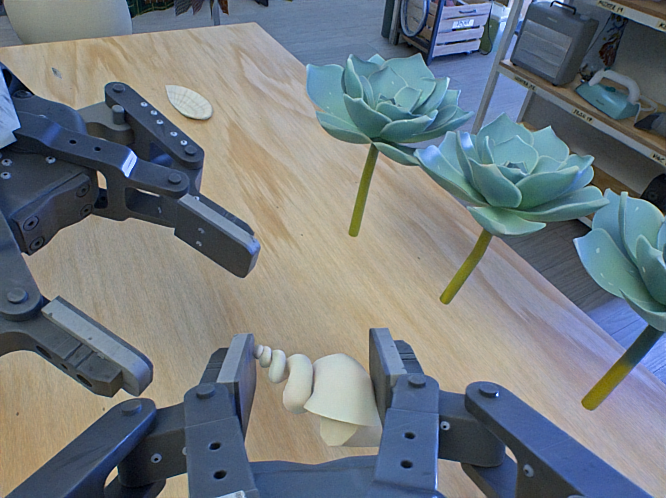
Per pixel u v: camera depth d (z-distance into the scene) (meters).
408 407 0.116
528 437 0.104
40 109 0.186
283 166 0.601
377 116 0.292
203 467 0.090
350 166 0.612
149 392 0.362
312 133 0.667
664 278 0.200
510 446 0.106
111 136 0.204
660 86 2.007
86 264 0.453
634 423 0.374
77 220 0.183
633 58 2.070
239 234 0.181
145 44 0.854
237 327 0.413
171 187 0.182
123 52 0.821
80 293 0.427
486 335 0.427
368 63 0.336
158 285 0.441
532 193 0.253
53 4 0.863
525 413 0.113
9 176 0.162
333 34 3.778
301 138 0.655
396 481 0.085
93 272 0.447
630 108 1.814
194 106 0.687
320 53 3.467
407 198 0.571
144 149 0.208
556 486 0.094
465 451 0.122
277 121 0.684
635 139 1.775
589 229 2.165
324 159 0.620
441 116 0.342
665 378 1.595
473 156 0.296
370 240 0.510
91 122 0.199
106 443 0.105
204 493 0.083
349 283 0.461
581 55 1.970
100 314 0.412
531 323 0.441
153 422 0.118
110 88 0.204
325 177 0.590
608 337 0.436
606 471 0.093
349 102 0.297
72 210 0.177
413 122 0.294
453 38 3.406
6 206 0.156
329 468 0.098
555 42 1.967
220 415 0.115
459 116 0.330
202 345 0.397
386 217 0.541
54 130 0.173
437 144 2.626
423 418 0.104
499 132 0.296
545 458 0.097
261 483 0.093
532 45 2.052
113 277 0.444
